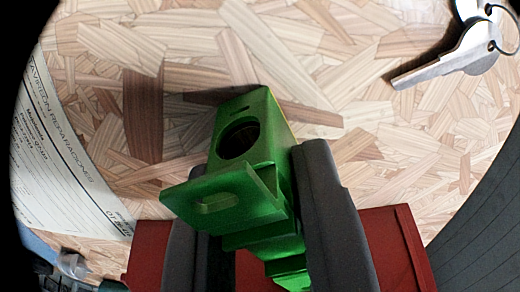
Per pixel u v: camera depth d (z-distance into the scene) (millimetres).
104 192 108
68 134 78
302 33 66
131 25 56
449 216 161
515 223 785
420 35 66
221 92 78
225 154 68
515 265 715
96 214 122
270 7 60
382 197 128
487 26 52
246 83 77
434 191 131
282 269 72
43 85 59
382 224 126
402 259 111
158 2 53
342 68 75
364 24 64
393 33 66
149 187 108
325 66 74
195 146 93
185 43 64
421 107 87
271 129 62
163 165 99
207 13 59
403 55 71
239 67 72
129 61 65
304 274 74
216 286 50
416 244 116
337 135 95
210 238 55
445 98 84
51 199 110
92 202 113
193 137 90
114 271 204
